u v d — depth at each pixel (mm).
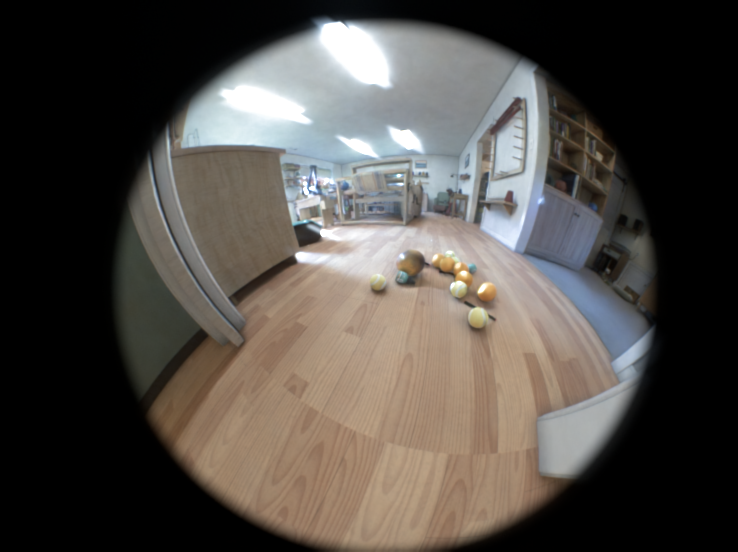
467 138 1810
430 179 3968
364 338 358
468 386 226
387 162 1609
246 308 445
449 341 334
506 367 238
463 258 807
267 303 478
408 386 247
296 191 3067
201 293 169
